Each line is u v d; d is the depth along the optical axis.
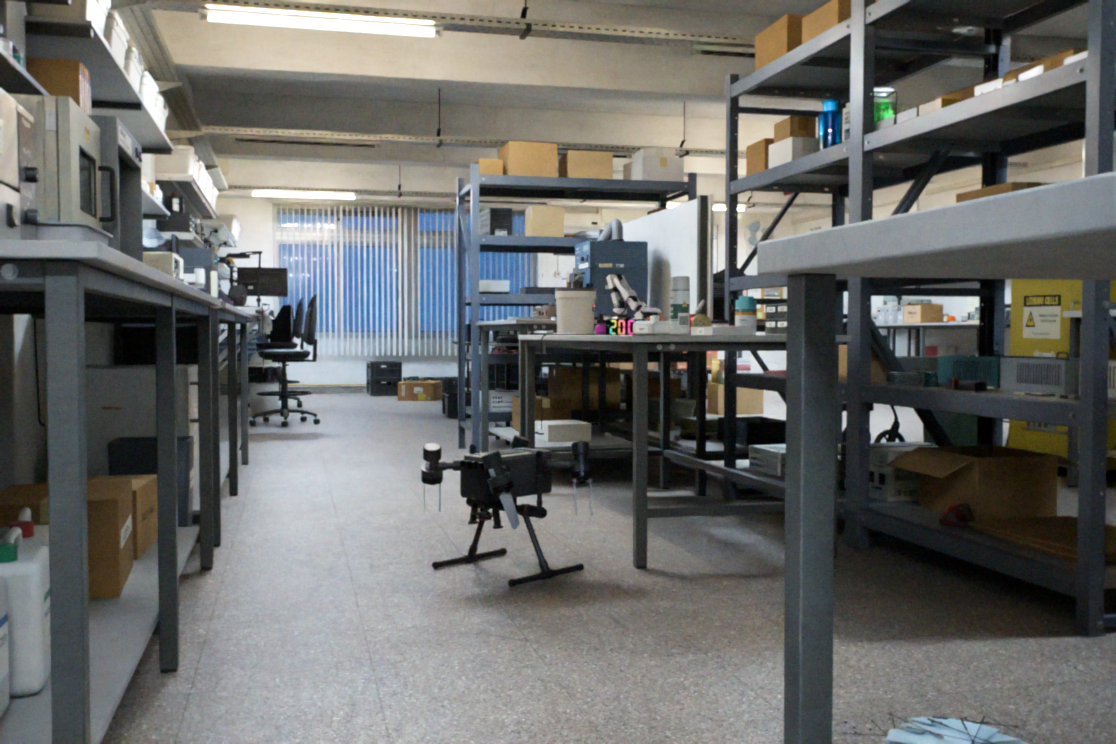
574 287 4.722
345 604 3.084
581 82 7.494
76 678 1.379
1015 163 10.509
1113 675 2.452
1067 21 7.990
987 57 4.018
